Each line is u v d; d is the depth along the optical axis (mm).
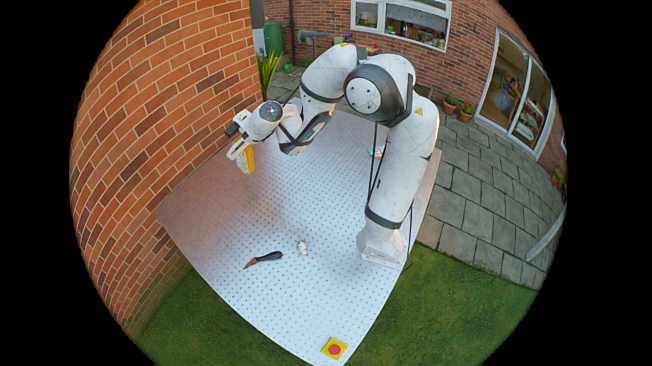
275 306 656
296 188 1030
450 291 1300
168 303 1214
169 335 990
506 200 1854
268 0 3476
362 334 575
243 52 1175
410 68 366
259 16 4174
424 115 348
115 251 743
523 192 1903
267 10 3706
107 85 468
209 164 1158
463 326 1044
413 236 835
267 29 3609
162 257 1165
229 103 1294
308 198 989
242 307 644
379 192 509
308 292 697
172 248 1246
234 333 1152
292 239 849
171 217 903
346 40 3252
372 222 513
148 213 989
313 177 1075
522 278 1119
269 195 1003
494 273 1301
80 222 420
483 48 2041
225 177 1086
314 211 941
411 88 345
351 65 383
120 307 679
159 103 836
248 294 683
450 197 1954
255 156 1190
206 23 822
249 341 1120
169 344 916
